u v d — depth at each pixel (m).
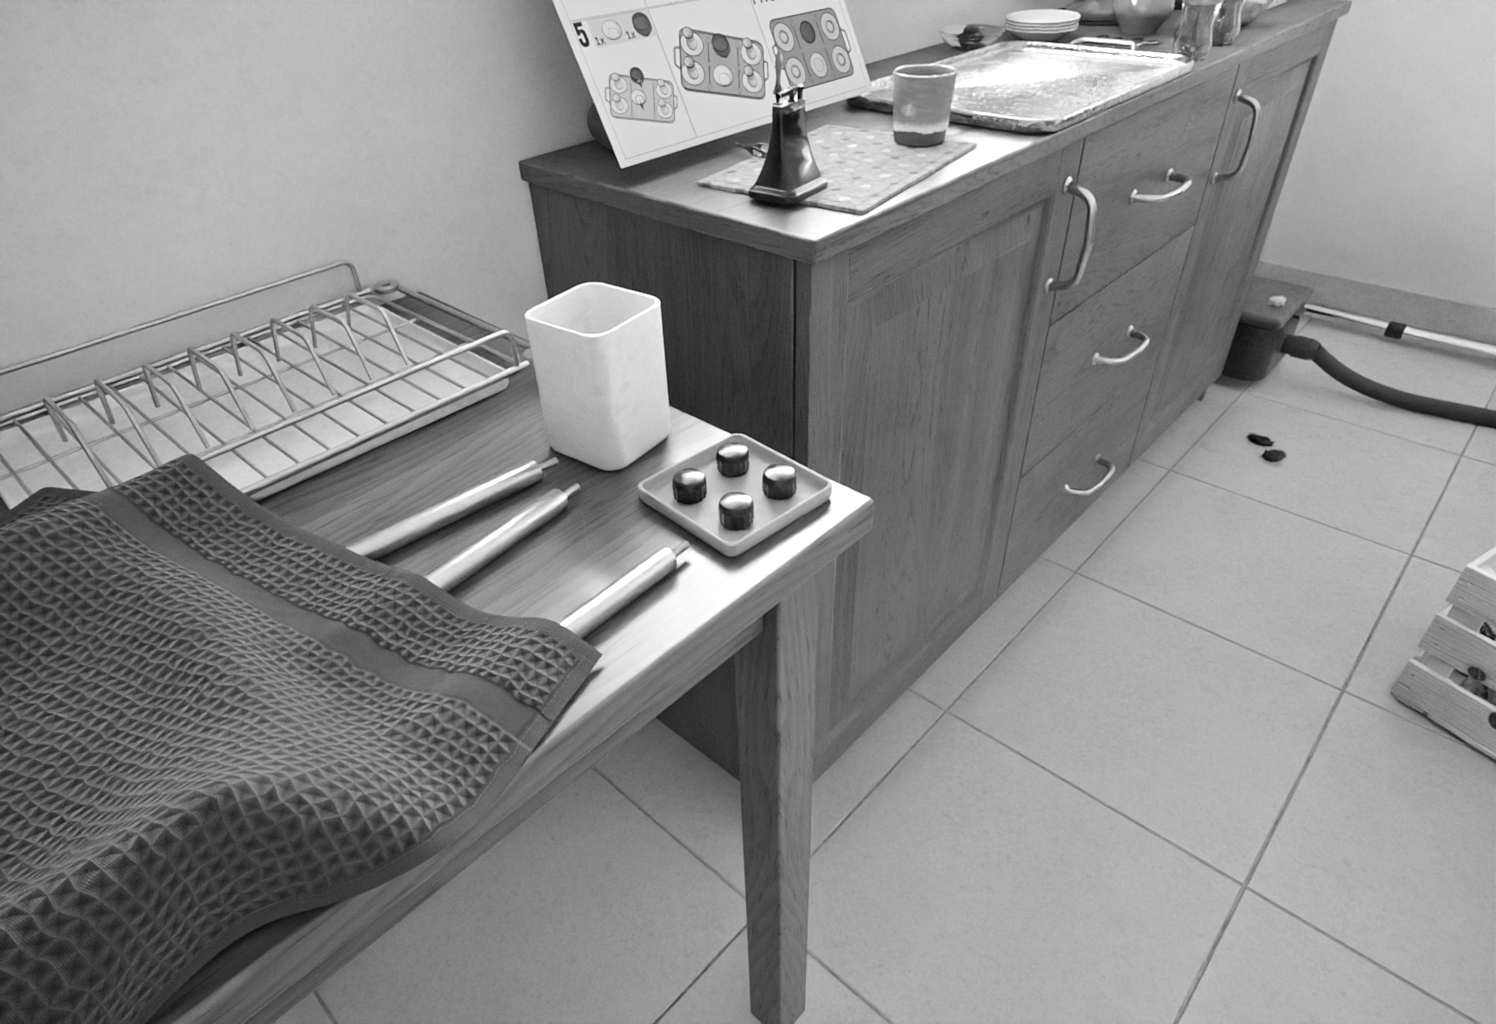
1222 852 1.197
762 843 0.816
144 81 0.710
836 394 0.879
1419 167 2.279
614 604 0.517
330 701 0.454
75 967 0.307
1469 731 1.306
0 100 0.651
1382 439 1.991
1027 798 1.278
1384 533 1.726
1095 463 1.622
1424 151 2.258
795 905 0.886
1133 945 1.101
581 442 0.644
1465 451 1.940
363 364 0.734
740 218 0.791
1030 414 1.291
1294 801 1.256
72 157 0.695
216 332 0.821
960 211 0.919
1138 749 1.339
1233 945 1.097
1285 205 2.521
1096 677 1.458
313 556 0.551
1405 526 1.741
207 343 0.819
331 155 0.836
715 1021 1.048
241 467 0.669
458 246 0.969
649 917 1.155
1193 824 1.233
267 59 0.767
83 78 0.681
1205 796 1.268
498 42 0.913
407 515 0.616
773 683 0.674
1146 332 1.549
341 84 0.818
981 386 1.129
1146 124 1.190
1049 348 1.246
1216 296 1.806
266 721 0.411
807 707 0.724
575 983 1.090
